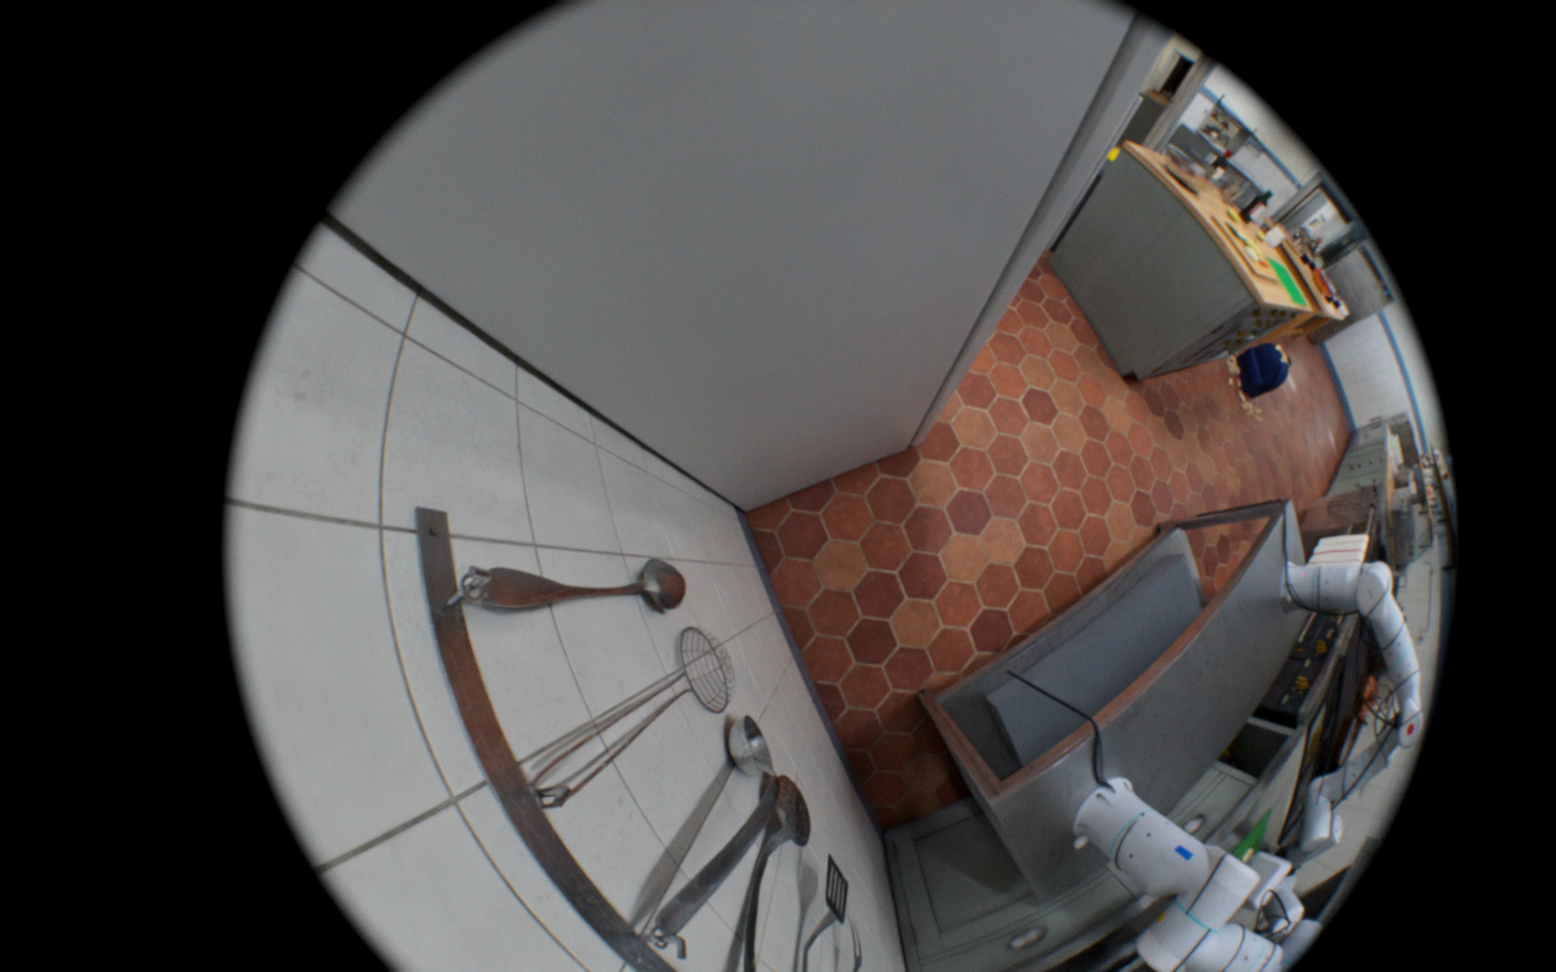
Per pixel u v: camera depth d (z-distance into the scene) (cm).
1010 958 43.3
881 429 97.4
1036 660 112.8
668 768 30.3
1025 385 134.7
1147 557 115.2
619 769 23.9
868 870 74.9
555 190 12.3
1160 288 87.8
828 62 9.7
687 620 50.8
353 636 6.6
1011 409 133.9
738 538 105.2
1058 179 23.8
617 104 8.2
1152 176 54.1
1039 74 9.3
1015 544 130.5
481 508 19.2
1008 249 36.7
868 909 57.9
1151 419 134.7
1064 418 134.0
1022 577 129.7
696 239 23.8
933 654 127.9
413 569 11.9
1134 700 55.9
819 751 91.0
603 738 24.0
